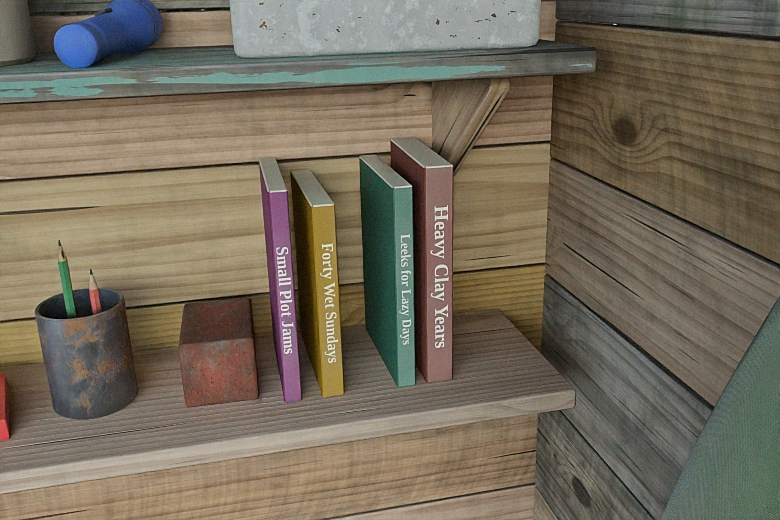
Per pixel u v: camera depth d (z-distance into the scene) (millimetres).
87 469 617
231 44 732
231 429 654
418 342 736
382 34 587
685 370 627
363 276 839
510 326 836
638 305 689
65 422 671
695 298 604
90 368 658
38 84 520
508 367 748
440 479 949
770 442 293
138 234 768
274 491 900
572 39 761
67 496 841
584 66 606
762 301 529
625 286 708
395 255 672
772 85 499
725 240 567
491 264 870
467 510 973
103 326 655
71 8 692
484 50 601
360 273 837
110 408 677
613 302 733
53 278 763
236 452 643
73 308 672
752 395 304
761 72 507
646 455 701
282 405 690
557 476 905
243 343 678
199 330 696
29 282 759
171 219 771
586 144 754
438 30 595
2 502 826
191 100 739
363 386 719
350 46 585
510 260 874
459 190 833
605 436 776
